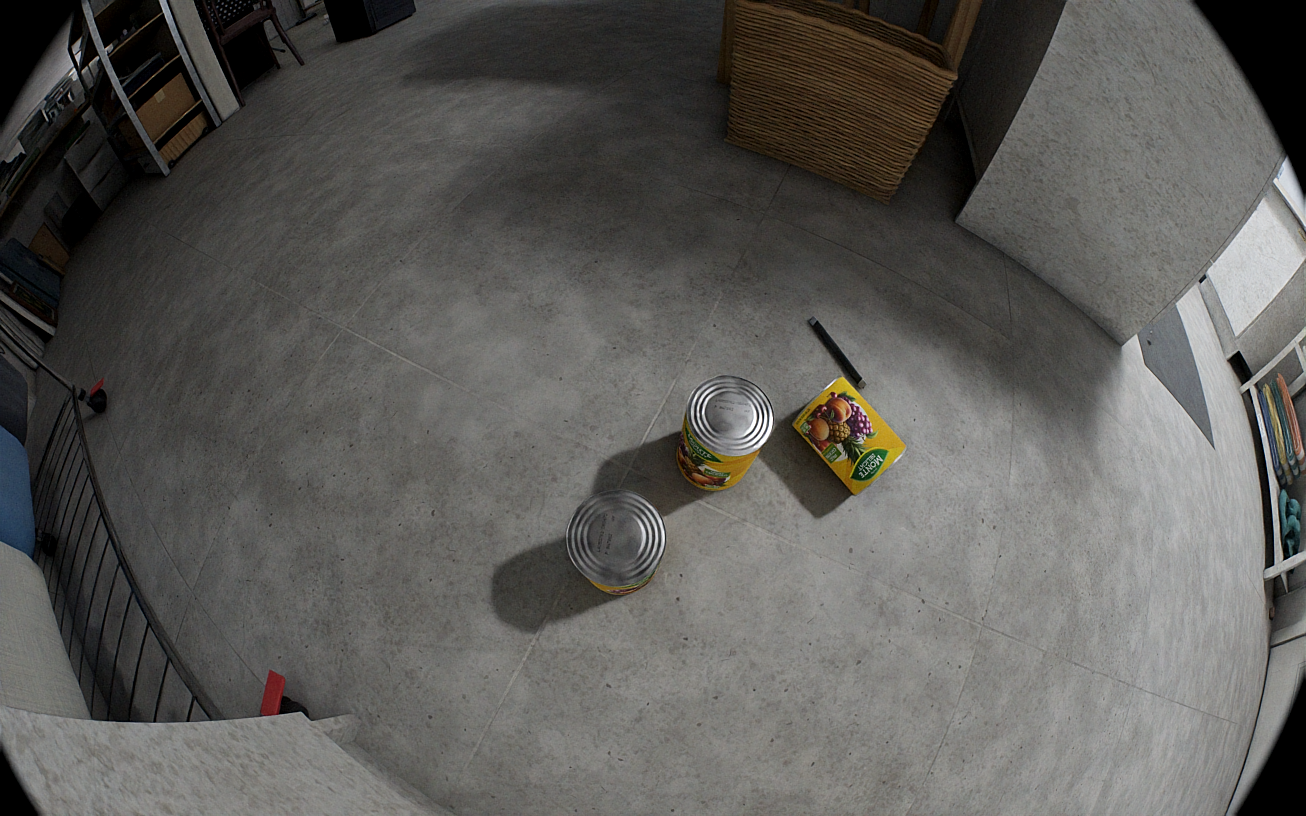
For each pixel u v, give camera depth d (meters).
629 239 0.603
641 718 0.374
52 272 0.771
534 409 0.498
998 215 0.589
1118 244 0.435
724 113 0.771
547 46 0.972
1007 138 0.457
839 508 0.454
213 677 0.348
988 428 0.492
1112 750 0.278
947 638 0.392
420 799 0.315
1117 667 0.337
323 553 0.427
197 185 0.852
